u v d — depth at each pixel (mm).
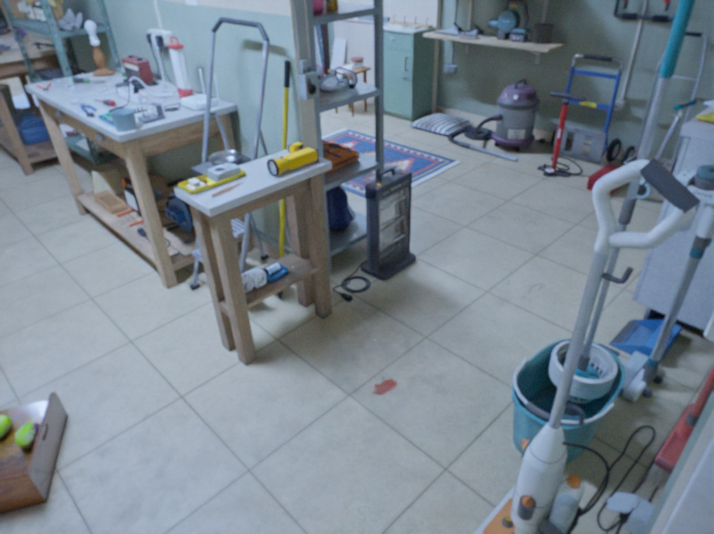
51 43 4076
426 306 2513
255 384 2119
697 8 3250
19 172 4167
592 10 3689
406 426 1914
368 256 2711
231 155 2429
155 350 2315
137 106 2488
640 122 3760
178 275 2820
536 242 2977
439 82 4894
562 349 1888
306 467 1783
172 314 2531
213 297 2151
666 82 1264
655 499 1640
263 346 2312
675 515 610
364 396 2044
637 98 3709
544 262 2800
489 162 3996
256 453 1838
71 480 1773
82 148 3709
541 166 3861
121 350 2323
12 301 2671
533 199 3438
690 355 2171
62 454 1864
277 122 2364
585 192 3499
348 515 1632
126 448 1876
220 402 2045
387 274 2704
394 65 4734
